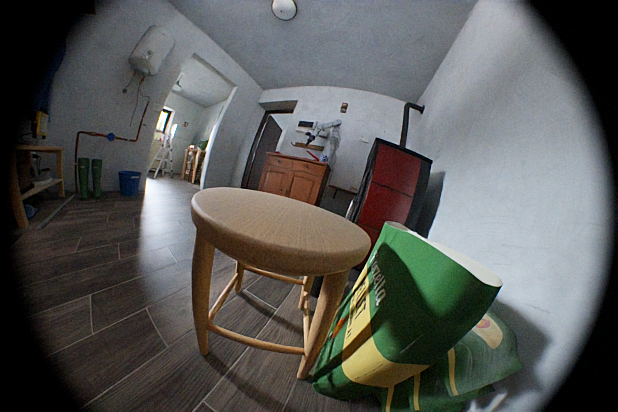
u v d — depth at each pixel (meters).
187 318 0.222
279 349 0.167
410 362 0.073
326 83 1.550
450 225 0.521
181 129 2.049
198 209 0.098
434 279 0.086
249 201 0.192
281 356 0.243
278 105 2.085
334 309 0.154
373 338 0.124
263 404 0.088
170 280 0.302
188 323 0.210
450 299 0.064
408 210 0.763
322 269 0.102
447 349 0.054
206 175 1.784
